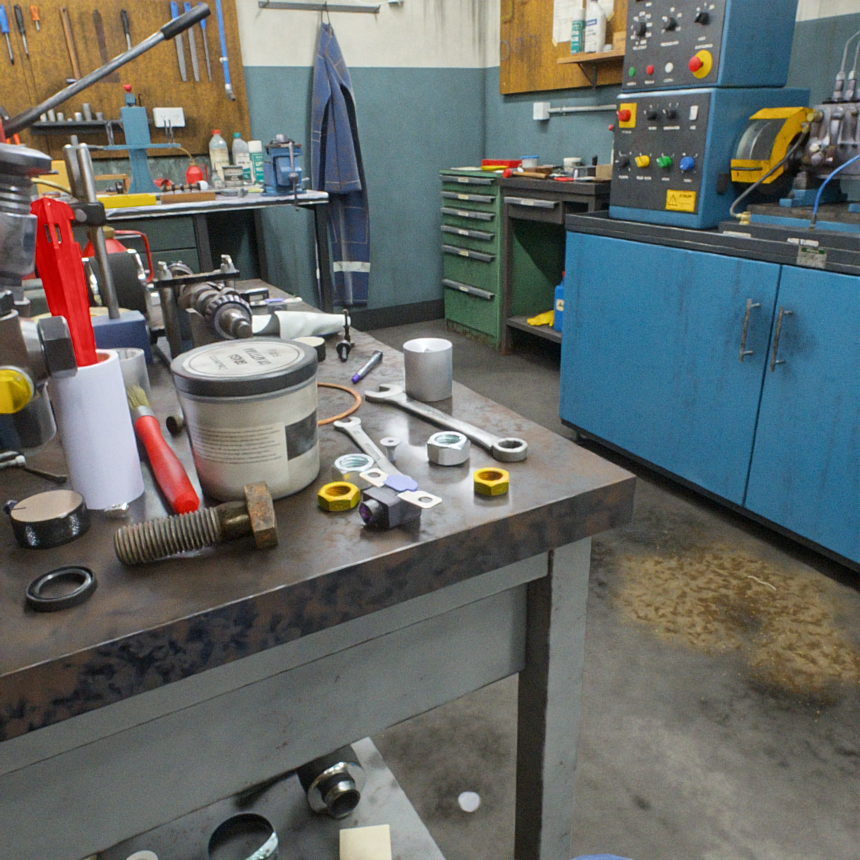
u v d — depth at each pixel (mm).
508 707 1547
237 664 447
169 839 1056
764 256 1863
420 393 690
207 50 3504
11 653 371
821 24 2541
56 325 389
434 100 4191
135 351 708
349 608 447
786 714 1506
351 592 444
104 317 827
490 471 529
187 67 3502
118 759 459
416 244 4435
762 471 2011
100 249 788
